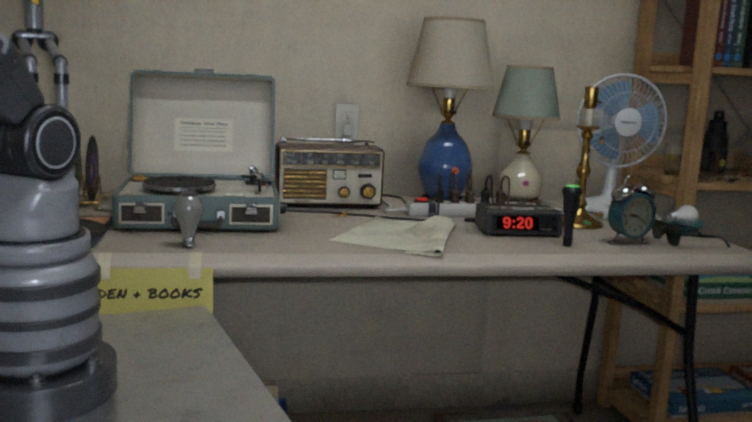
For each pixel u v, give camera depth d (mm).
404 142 2280
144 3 2065
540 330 2494
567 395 2563
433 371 2450
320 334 2352
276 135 2204
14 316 882
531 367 2515
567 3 2289
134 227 1600
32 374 902
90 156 1833
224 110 1932
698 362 2636
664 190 2193
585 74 2345
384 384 2427
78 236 935
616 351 2502
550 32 2297
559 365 2534
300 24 2154
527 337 2490
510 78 2099
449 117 2101
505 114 2094
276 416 950
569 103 2354
